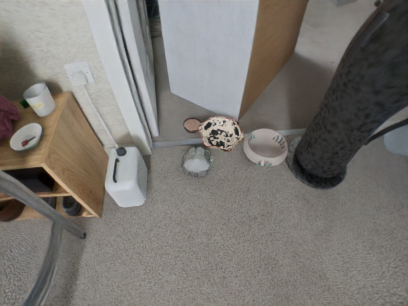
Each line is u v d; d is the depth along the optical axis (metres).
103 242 0.840
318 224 0.861
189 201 0.939
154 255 0.810
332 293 0.703
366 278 0.733
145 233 0.861
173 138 1.160
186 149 1.113
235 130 1.135
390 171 1.000
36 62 0.633
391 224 0.846
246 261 0.790
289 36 1.310
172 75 1.275
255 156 0.998
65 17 0.542
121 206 0.897
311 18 2.217
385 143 1.111
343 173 0.975
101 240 0.845
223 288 0.735
